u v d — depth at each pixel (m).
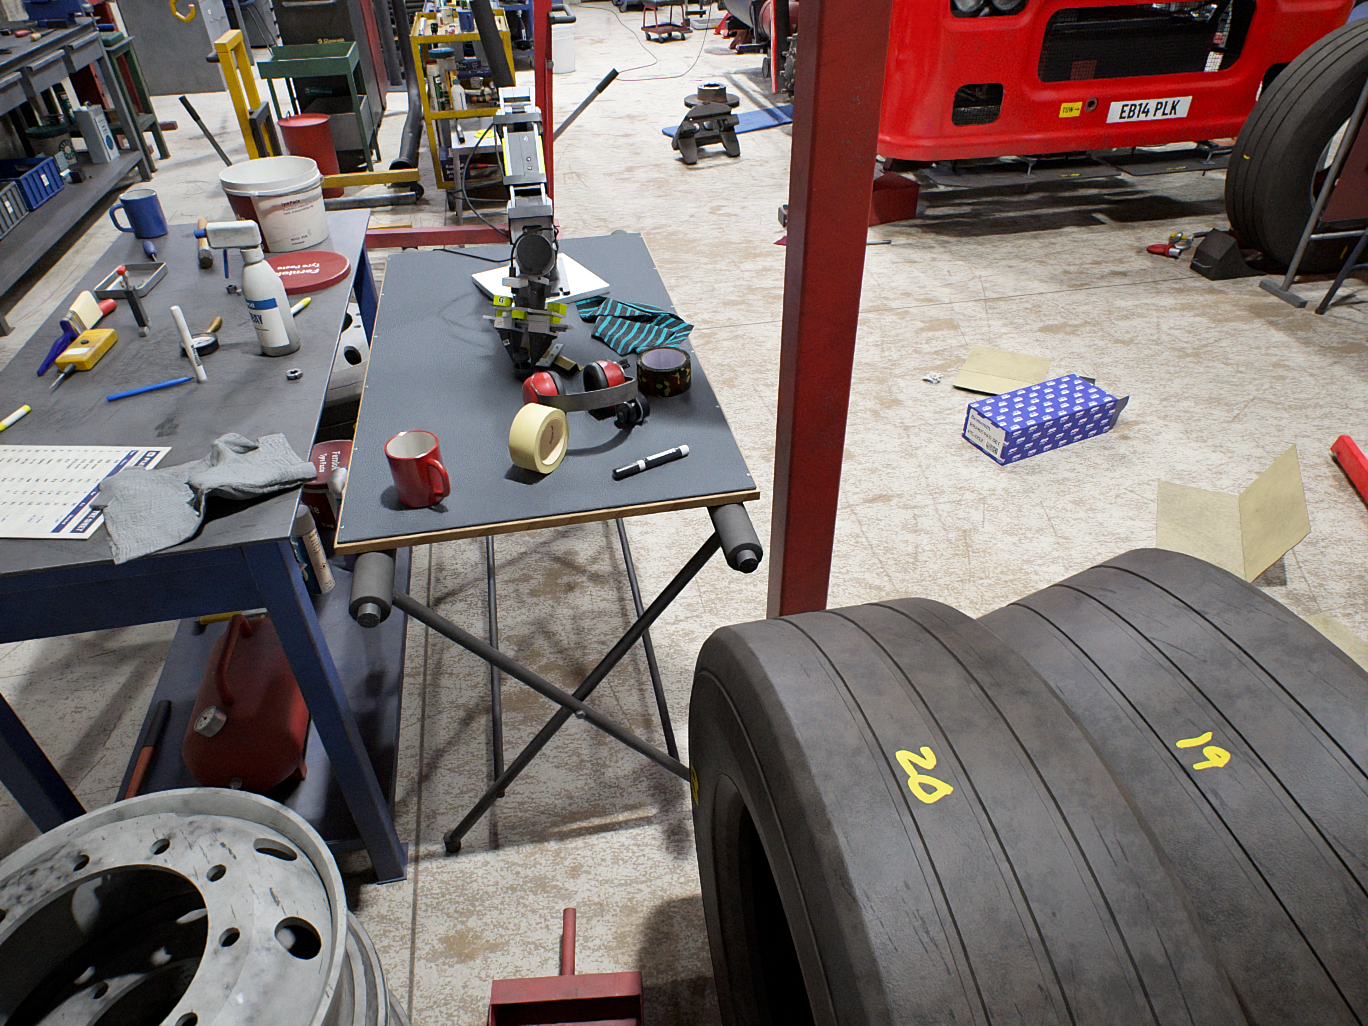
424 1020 1.570
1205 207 4.802
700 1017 1.564
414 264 2.200
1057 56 4.106
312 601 2.212
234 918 1.145
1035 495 2.765
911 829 0.717
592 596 2.441
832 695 0.840
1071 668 0.956
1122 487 2.789
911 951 0.652
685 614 2.376
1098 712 0.892
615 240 2.301
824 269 1.352
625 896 1.746
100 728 2.110
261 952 1.114
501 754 1.819
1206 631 0.914
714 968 1.430
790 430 1.531
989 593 2.415
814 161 1.251
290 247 2.072
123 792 1.774
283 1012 1.092
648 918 1.710
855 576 2.483
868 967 0.649
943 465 2.907
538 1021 1.564
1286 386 3.264
